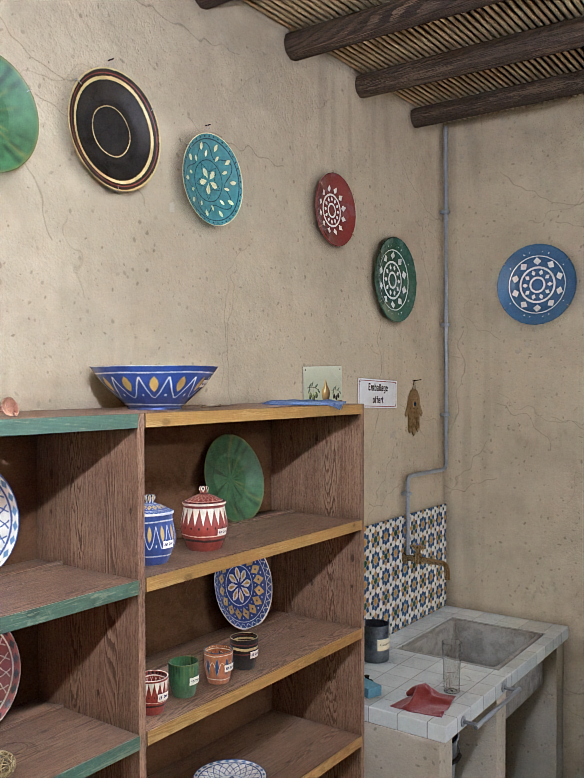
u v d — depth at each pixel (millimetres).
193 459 2238
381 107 3115
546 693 3228
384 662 2846
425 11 2312
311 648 2159
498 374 3433
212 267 2314
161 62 2143
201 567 1773
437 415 3528
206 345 2294
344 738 2324
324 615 2417
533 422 3346
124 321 2040
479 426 3486
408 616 3282
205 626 2280
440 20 2564
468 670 2763
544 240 3311
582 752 3237
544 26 2552
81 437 1722
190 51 2235
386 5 2379
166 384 1777
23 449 1786
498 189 3425
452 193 3550
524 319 3334
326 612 2413
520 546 3383
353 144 2946
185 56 2218
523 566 3376
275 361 2561
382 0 2411
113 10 2005
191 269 2242
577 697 3248
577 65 2907
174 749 2178
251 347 2461
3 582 1600
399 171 3236
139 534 1627
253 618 2360
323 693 2422
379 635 2836
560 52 2572
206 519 1881
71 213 1902
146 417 1636
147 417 1638
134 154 2041
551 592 3307
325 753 2229
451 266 3556
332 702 2403
